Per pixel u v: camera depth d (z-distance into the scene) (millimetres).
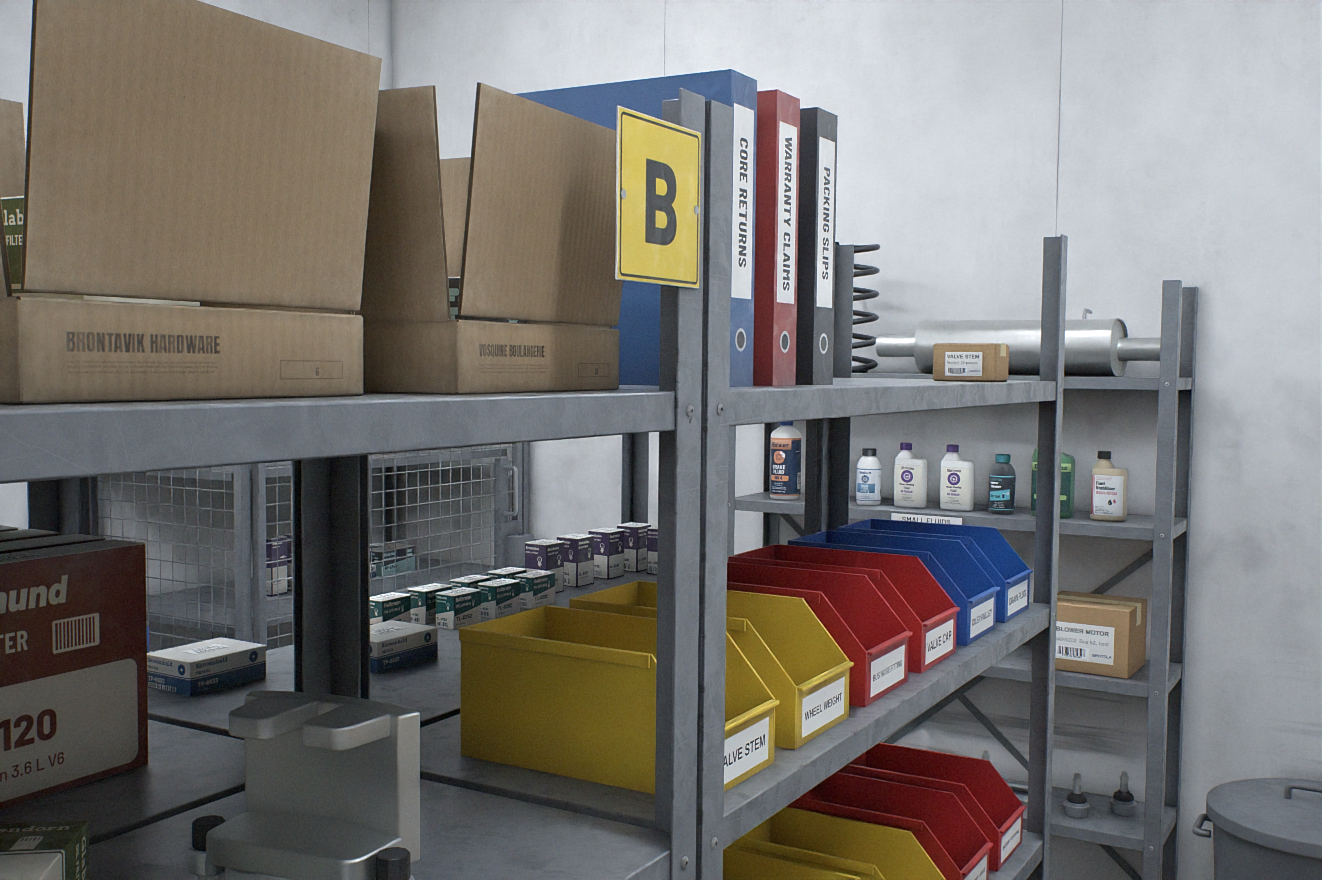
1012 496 3370
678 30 4021
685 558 1018
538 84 4291
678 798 1024
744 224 1243
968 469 3413
